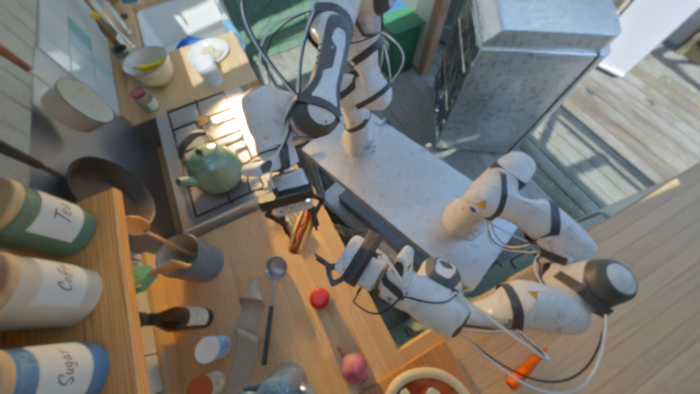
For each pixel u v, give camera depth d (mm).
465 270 988
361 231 639
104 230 487
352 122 1032
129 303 432
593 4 1272
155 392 637
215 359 698
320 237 881
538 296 577
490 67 1379
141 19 1503
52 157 663
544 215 685
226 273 839
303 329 762
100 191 724
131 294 444
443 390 671
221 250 872
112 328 414
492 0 1340
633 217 876
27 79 706
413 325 1162
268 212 635
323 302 734
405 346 735
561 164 2001
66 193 621
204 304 800
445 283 542
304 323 768
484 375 699
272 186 545
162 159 1237
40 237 408
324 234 885
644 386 678
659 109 2201
